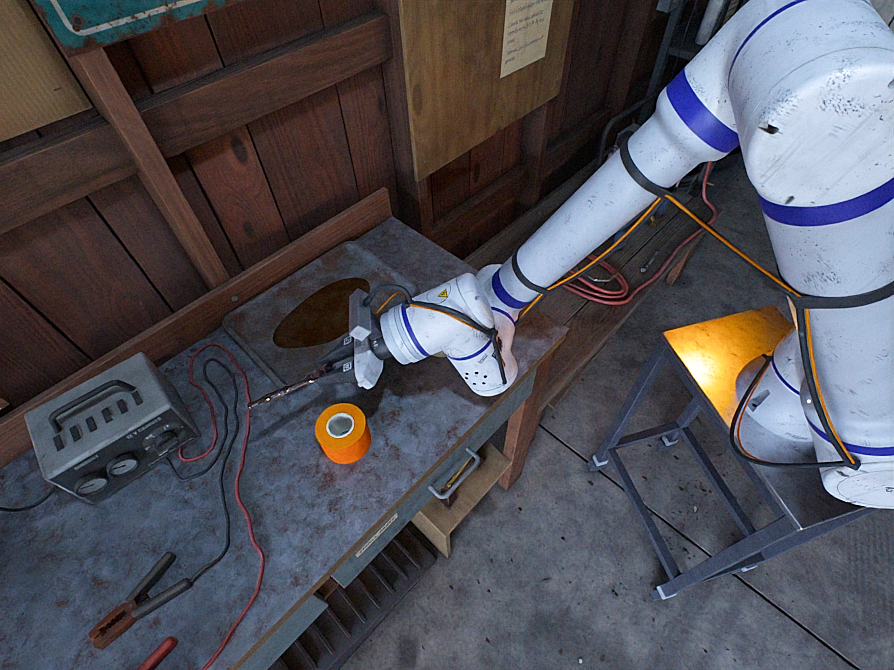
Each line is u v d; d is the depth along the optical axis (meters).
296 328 1.061
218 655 0.693
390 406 0.939
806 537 1.212
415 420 0.919
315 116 1.087
